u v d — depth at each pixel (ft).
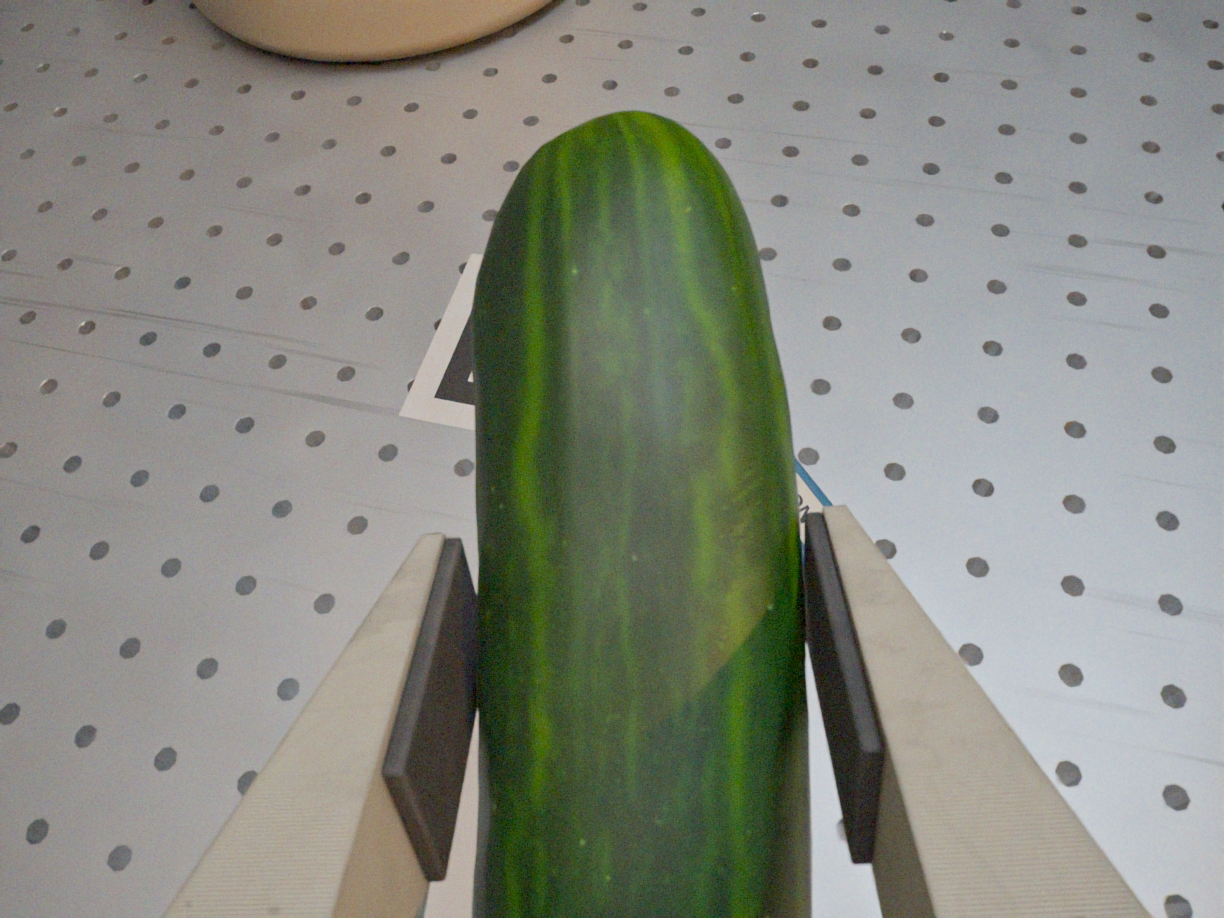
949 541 0.817
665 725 0.288
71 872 0.730
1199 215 0.981
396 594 0.309
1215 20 1.136
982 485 0.855
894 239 0.994
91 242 1.084
